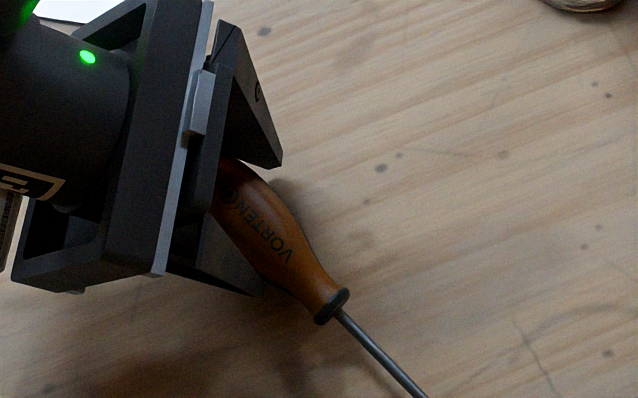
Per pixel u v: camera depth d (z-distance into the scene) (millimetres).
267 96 498
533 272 465
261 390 446
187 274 422
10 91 332
